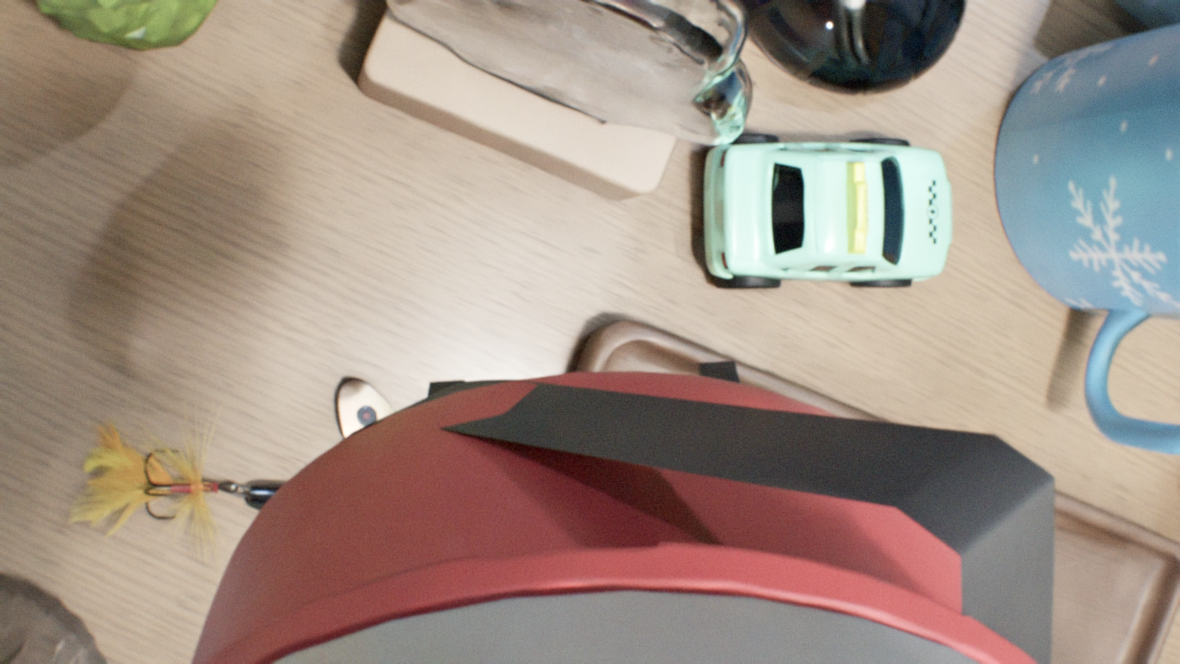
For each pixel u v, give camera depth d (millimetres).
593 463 106
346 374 399
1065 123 400
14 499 377
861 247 380
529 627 68
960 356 444
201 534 391
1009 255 446
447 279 404
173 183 385
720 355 407
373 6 395
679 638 67
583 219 413
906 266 405
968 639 75
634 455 98
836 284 432
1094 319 456
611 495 102
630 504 101
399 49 366
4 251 374
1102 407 416
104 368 382
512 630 68
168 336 386
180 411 388
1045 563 83
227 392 391
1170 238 354
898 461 84
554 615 68
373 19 396
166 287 386
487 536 98
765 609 70
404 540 101
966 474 81
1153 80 357
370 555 101
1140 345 461
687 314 422
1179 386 466
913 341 440
